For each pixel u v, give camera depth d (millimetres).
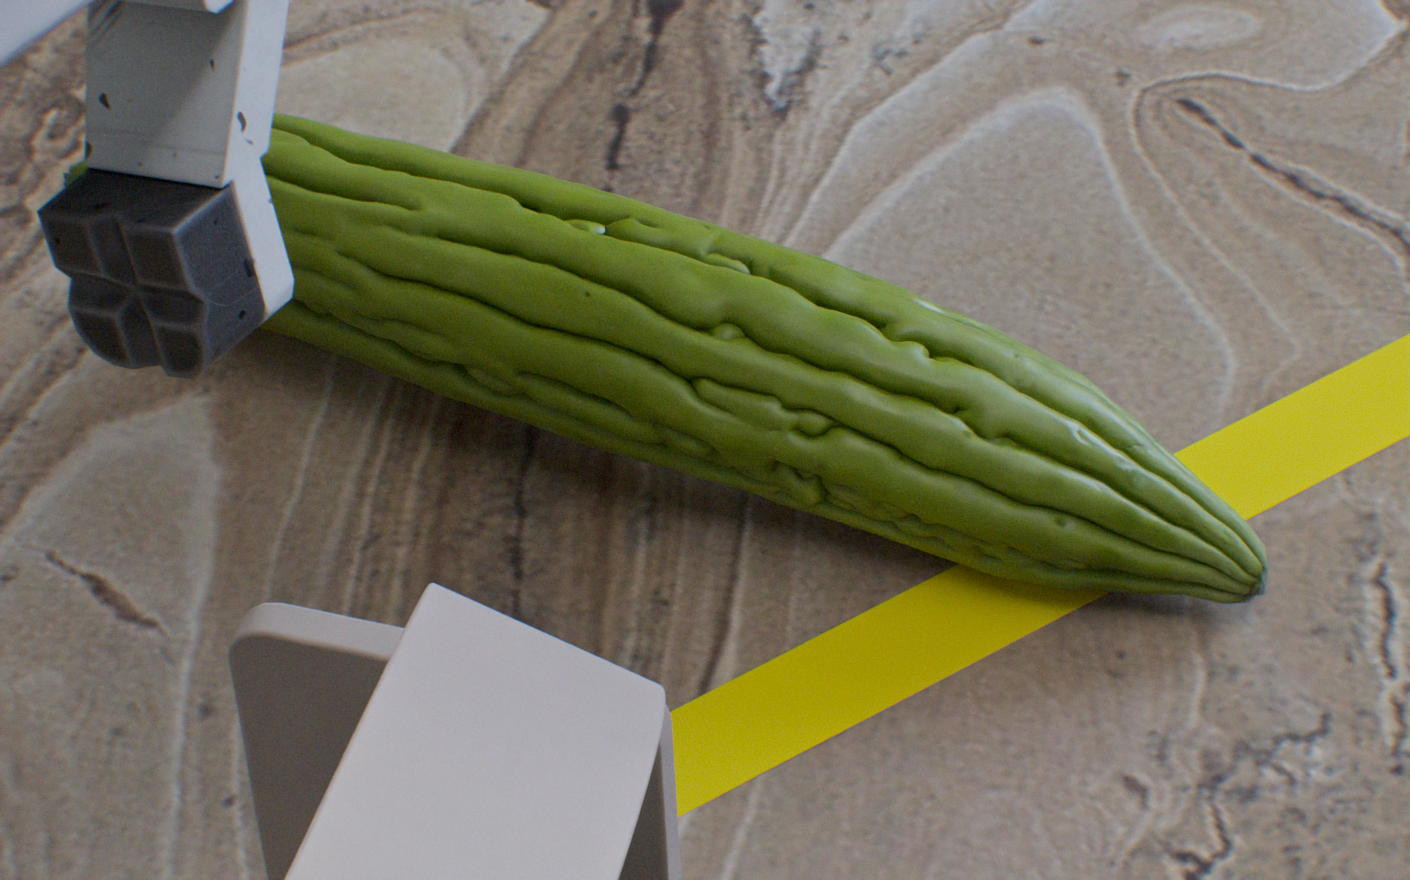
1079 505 555
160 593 579
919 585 575
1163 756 552
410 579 580
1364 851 540
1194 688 561
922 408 557
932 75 652
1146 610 571
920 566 578
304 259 586
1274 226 625
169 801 553
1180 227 625
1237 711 557
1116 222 627
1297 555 577
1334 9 660
